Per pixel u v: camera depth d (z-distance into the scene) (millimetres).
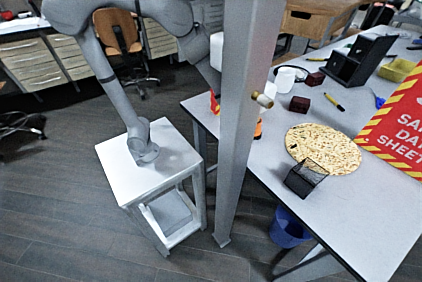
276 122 785
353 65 968
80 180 1566
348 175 602
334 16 1278
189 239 1234
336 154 646
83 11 359
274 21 297
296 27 1468
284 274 877
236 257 1155
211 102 806
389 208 526
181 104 892
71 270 1130
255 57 324
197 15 2549
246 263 1132
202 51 432
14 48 1712
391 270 429
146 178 644
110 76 473
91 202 1428
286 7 1448
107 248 1207
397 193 556
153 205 1135
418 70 486
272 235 1186
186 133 1920
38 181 1569
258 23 282
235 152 505
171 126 823
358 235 480
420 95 502
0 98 2216
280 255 1156
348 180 589
